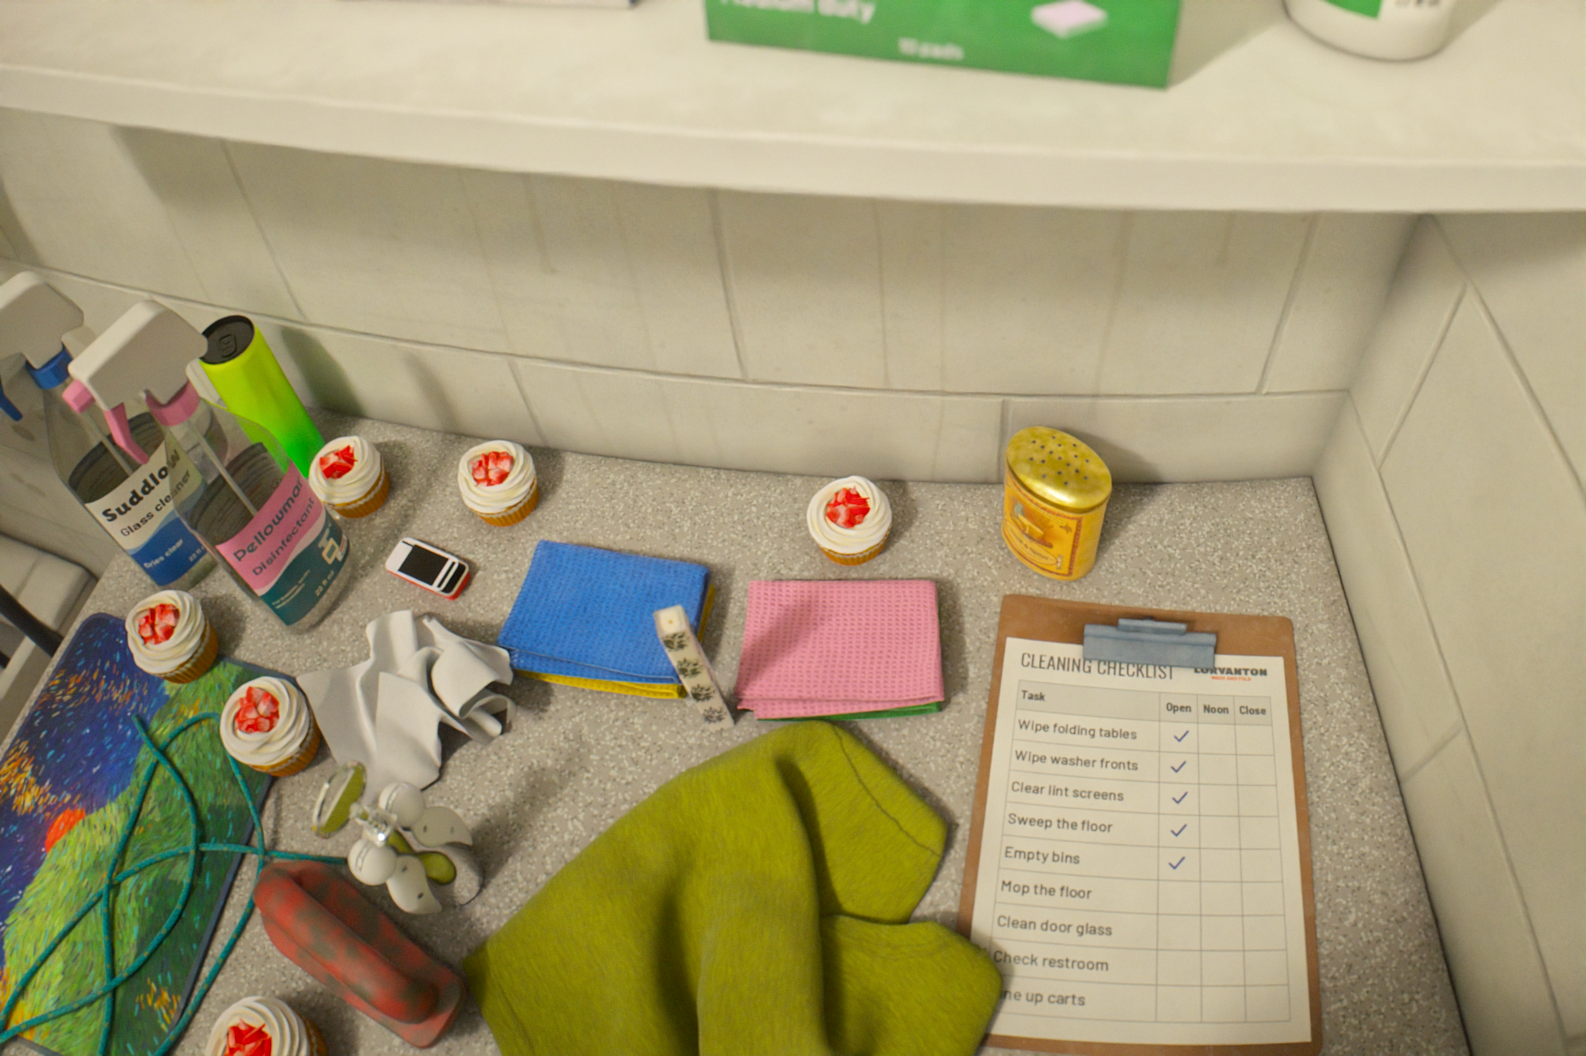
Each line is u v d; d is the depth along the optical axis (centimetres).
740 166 26.4
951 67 30.2
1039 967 40.5
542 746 47.0
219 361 50.9
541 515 62.6
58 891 25.7
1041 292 62.6
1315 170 28.2
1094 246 60.8
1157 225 60.4
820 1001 34.8
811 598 58.5
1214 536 70.6
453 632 52.2
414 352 62.2
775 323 62.4
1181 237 61.1
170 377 39.2
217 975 26.8
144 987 24.0
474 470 60.0
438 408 65.7
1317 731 56.0
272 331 60.5
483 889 37.7
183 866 30.9
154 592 45.6
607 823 43.8
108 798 31.9
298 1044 24.2
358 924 31.3
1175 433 72.0
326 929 28.1
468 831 39.0
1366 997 39.4
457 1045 29.2
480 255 57.6
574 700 50.5
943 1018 36.1
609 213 56.5
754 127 26.2
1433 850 46.5
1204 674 59.4
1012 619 62.1
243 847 33.4
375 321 60.3
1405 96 32.0
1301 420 72.7
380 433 64.9
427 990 28.6
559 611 53.4
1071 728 54.9
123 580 45.2
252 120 24.1
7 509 78.2
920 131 27.0
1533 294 47.4
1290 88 31.6
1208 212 60.2
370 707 43.8
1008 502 65.6
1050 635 61.3
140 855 30.1
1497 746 42.9
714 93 27.4
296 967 29.3
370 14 28.7
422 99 24.9
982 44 29.8
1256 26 35.5
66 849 27.9
